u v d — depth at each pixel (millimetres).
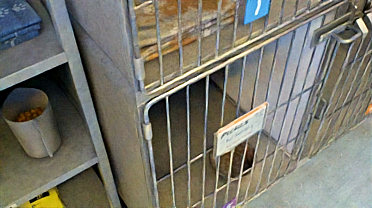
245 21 741
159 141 1577
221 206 1394
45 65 828
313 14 901
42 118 1017
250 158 1494
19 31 848
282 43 1278
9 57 825
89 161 1113
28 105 1104
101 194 1466
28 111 1105
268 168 1492
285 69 960
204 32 803
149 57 758
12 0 903
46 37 866
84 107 969
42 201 1352
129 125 839
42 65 823
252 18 748
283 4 787
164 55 775
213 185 1448
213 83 1769
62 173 1085
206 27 813
